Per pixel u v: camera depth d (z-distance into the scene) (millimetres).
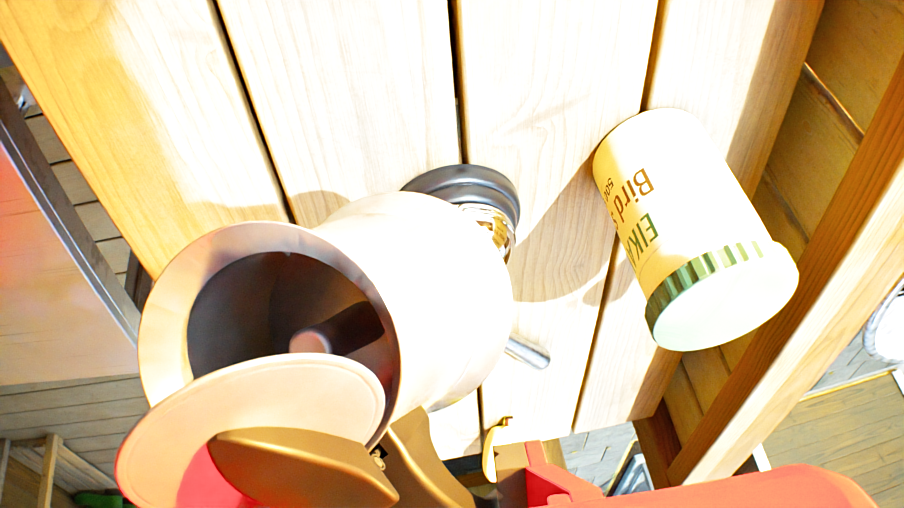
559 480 161
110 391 2255
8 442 2451
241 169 421
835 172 476
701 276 351
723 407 685
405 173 451
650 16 379
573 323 653
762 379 590
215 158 409
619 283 610
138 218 437
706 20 387
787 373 590
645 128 430
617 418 891
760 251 350
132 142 386
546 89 412
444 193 442
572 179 484
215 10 343
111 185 409
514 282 577
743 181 521
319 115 399
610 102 430
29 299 629
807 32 405
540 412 819
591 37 385
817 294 476
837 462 3374
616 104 432
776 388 617
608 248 561
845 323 527
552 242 540
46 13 307
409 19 357
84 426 2449
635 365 762
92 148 383
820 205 505
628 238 419
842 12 425
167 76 355
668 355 758
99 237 1632
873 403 3576
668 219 387
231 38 346
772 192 583
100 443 2590
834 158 474
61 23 313
